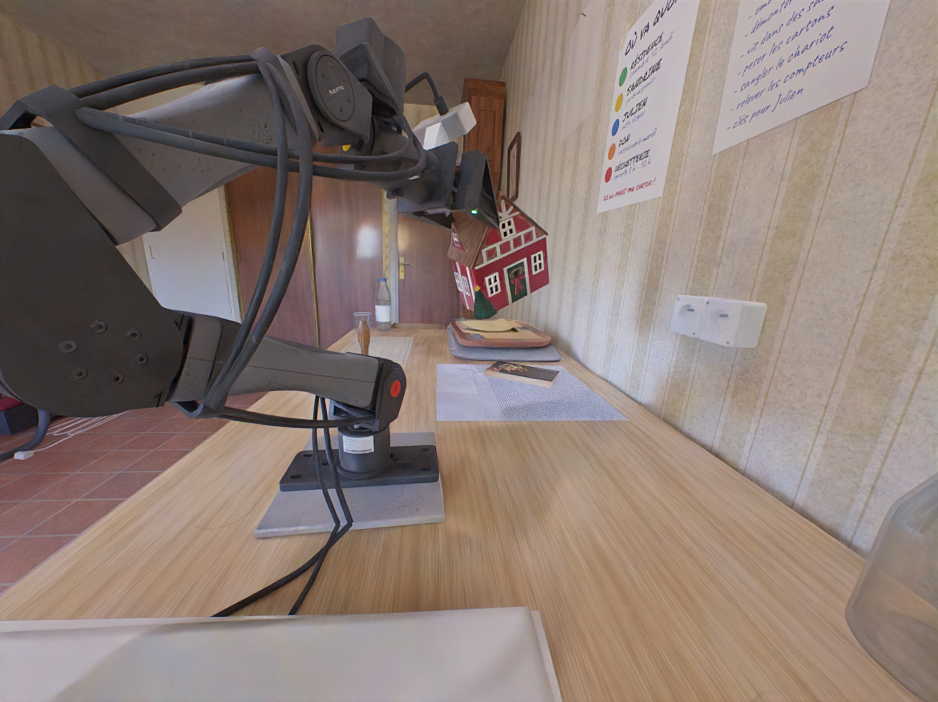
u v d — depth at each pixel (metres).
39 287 0.141
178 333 0.189
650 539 0.353
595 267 0.975
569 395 0.751
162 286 3.286
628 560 0.326
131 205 0.169
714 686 0.228
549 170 1.394
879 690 0.230
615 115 0.877
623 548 0.340
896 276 0.337
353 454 0.395
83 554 0.307
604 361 0.913
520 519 0.373
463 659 0.212
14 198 0.132
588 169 1.032
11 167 0.130
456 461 0.479
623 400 0.738
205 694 0.189
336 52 0.326
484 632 0.228
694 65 0.609
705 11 0.586
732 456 0.517
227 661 0.205
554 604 0.280
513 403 0.693
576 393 0.766
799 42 0.430
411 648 0.216
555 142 1.328
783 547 0.350
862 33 0.366
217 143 0.169
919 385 0.319
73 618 0.253
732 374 0.520
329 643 0.217
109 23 2.168
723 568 0.322
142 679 0.195
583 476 0.457
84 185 0.153
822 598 0.296
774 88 0.461
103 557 0.305
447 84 2.718
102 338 0.161
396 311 3.554
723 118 0.543
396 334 1.326
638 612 0.276
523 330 1.196
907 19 0.332
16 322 0.136
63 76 2.478
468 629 0.229
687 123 0.624
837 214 0.387
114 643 0.212
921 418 0.318
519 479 0.444
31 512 1.342
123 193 0.166
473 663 0.210
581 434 0.575
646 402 0.729
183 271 3.268
